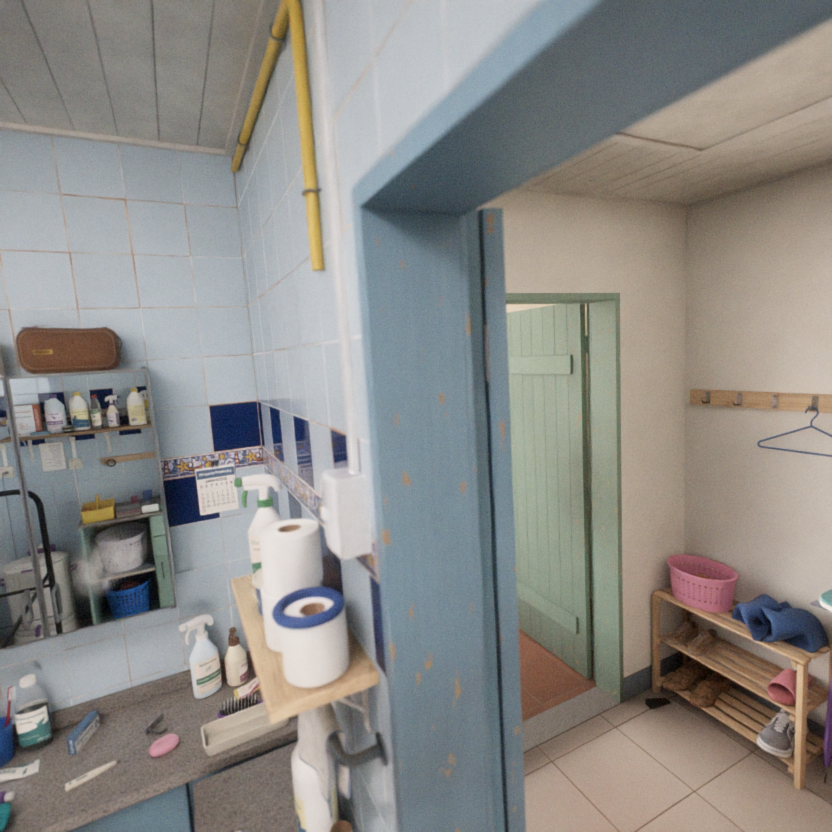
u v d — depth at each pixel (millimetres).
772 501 2250
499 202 1966
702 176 2017
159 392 1487
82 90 1140
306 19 749
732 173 2005
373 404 673
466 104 408
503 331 777
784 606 2215
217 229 1519
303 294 941
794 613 2087
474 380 768
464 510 753
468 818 808
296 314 1009
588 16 297
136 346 1450
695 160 1828
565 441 2668
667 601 2653
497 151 489
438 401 716
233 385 1579
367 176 606
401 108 509
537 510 2946
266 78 973
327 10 666
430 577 736
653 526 2551
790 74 1251
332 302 787
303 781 969
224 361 1561
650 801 2004
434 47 442
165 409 1499
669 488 2582
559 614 2847
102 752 1335
